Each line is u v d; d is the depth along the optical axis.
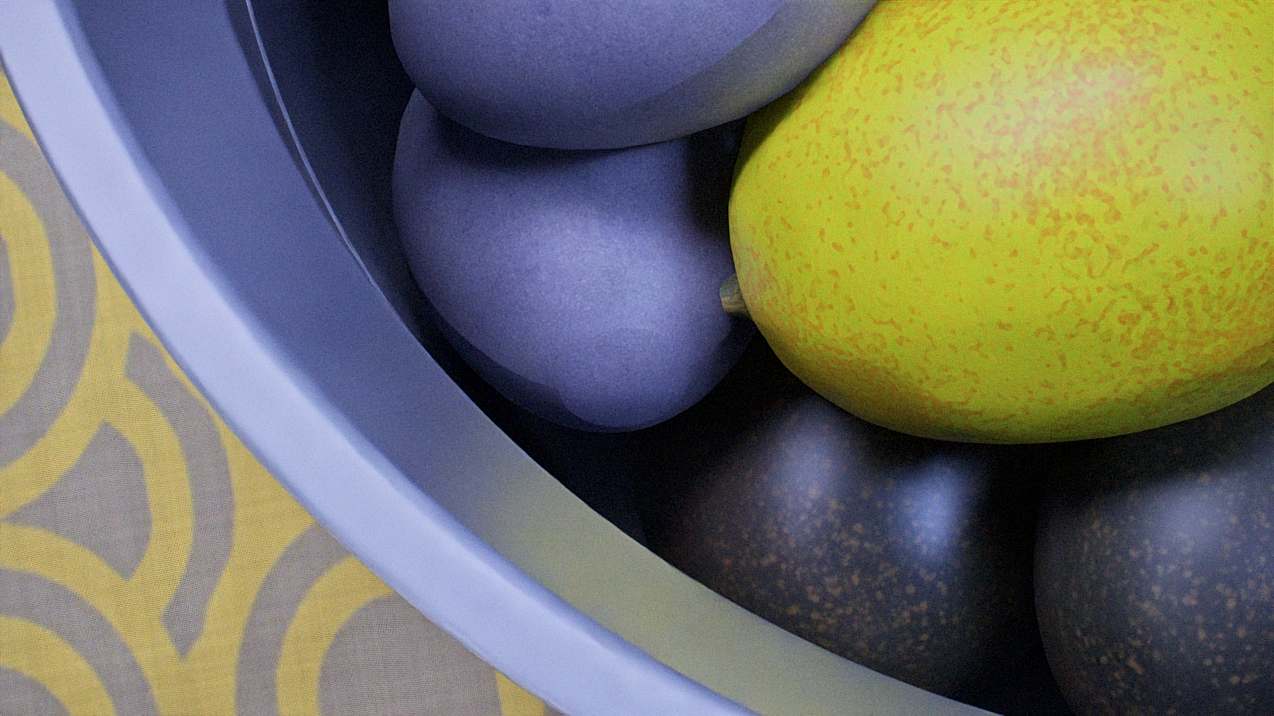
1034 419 0.459
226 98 0.386
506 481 0.370
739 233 0.470
